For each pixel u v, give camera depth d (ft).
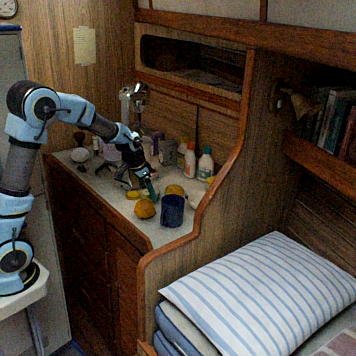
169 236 3.601
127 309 4.381
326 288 3.027
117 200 4.198
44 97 2.620
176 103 5.201
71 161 5.134
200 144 5.076
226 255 3.489
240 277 3.033
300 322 2.754
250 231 3.992
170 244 3.164
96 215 4.321
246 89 2.998
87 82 5.336
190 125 5.085
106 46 5.314
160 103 5.519
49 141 5.300
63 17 4.752
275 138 3.577
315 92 3.380
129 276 4.030
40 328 4.377
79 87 5.283
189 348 2.888
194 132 5.058
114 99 5.758
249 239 4.051
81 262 5.389
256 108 3.169
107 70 5.477
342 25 1.980
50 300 4.341
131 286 4.087
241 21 2.898
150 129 5.719
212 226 3.439
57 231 6.020
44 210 3.825
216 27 3.264
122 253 4.020
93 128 3.244
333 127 3.224
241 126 3.159
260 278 3.015
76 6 4.807
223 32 3.167
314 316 2.835
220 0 3.201
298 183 4.330
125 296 4.345
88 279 5.345
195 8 3.688
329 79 3.840
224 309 2.785
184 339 2.941
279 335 2.627
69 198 5.049
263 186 3.793
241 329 2.643
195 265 3.508
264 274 3.063
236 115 4.306
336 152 3.276
